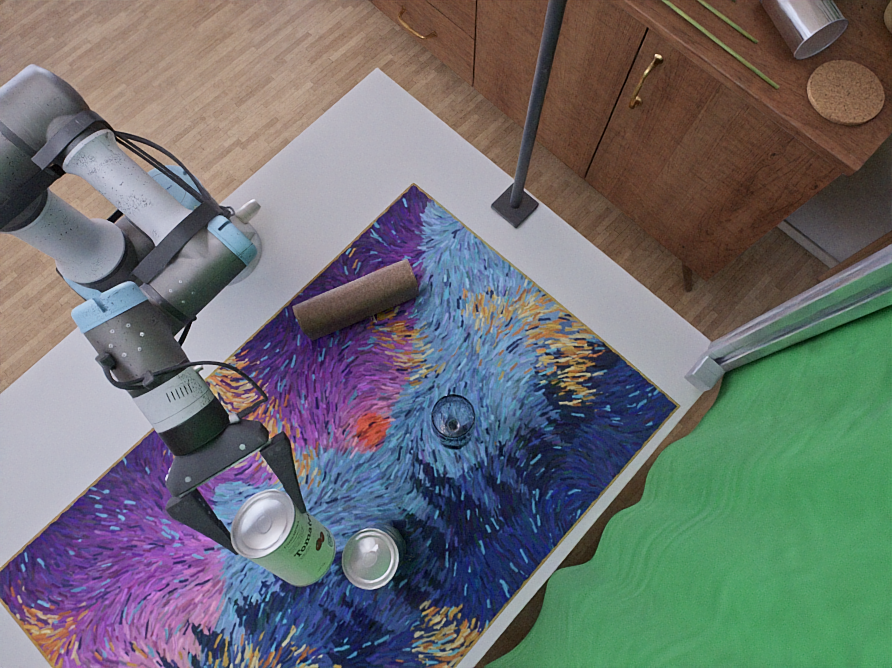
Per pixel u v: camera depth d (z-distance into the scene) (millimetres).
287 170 1006
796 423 569
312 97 1940
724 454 649
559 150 1607
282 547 589
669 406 891
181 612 818
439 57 1726
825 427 505
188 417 545
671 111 1188
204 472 569
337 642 806
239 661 800
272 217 982
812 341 676
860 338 583
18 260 1789
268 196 993
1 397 903
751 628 385
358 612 816
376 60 1978
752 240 1288
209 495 860
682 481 719
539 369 908
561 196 1835
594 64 1256
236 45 1999
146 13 2038
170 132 1908
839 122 979
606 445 875
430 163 1008
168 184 770
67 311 1743
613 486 860
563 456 872
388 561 734
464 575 828
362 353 917
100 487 864
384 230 973
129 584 828
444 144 1018
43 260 1789
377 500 856
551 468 867
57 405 899
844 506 407
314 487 862
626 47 1154
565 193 1837
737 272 1762
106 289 751
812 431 518
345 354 916
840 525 399
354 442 879
